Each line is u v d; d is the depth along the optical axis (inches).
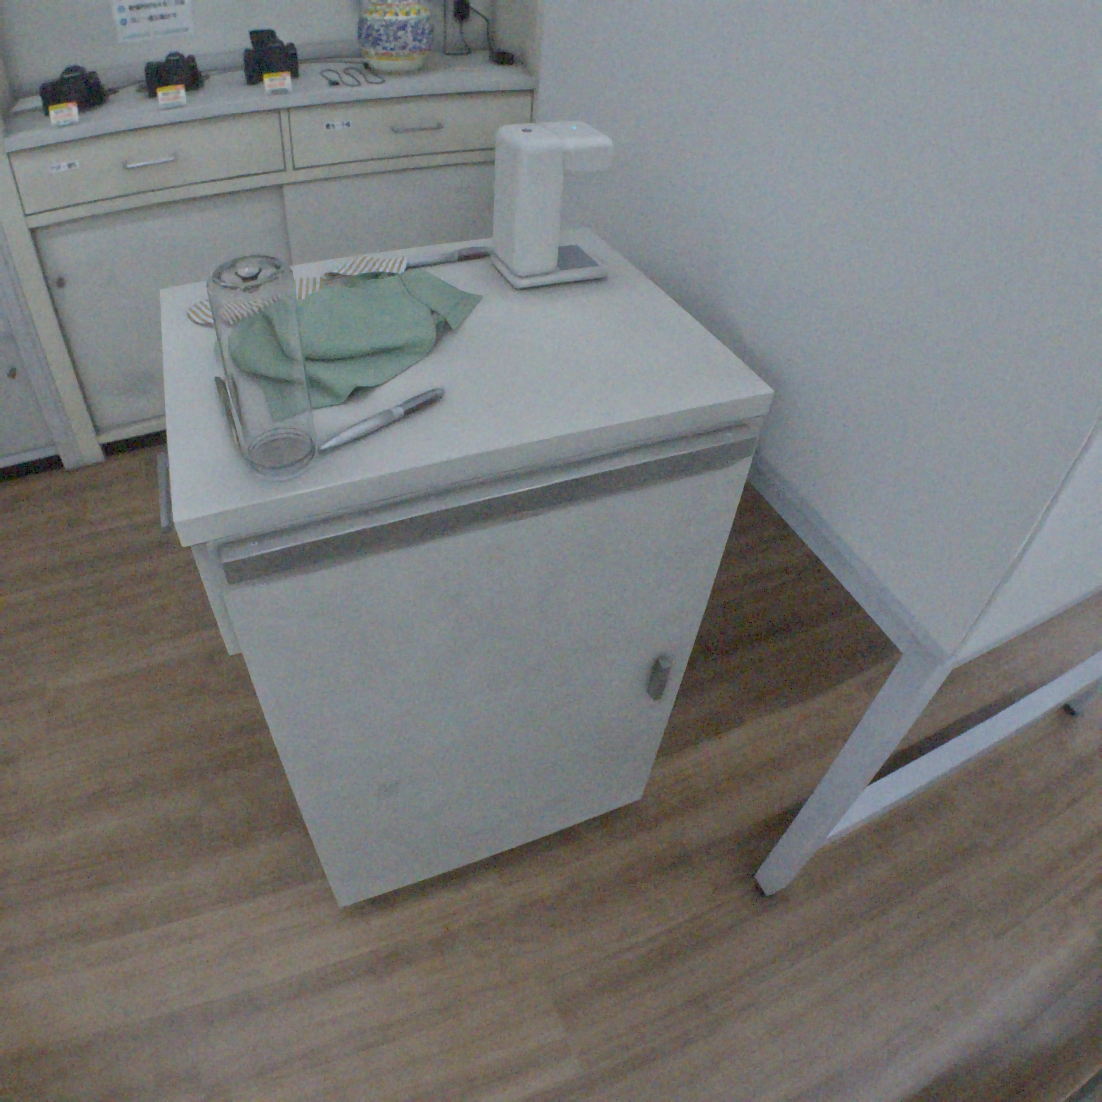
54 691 59.18
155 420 81.34
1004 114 21.76
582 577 33.83
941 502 28.88
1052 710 53.92
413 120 70.97
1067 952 47.02
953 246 25.30
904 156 26.11
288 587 27.22
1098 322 20.89
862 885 51.39
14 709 57.49
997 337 24.62
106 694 59.50
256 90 65.77
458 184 77.74
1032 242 22.30
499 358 31.29
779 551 76.46
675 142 39.17
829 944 48.24
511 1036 43.52
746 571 74.15
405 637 31.70
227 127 64.38
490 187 79.36
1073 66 19.00
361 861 43.92
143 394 79.19
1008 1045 42.57
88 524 73.80
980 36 21.54
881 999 45.36
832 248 30.98
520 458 27.66
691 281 41.34
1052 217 21.36
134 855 49.94
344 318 30.91
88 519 74.32
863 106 27.12
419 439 27.04
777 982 46.37
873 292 29.53
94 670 61.11
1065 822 54.82
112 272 69.37
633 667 40.98
